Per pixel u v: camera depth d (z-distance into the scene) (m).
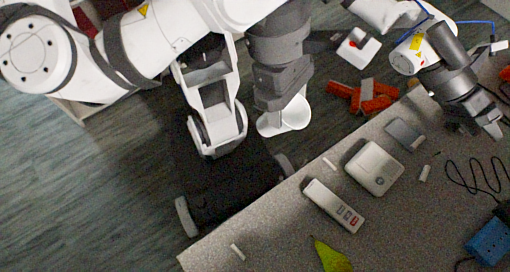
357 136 0.798
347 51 0.317
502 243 0.640
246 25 0.304
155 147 1.658
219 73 0.796
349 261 0.624
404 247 0.674
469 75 0.573
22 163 1.623
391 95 1.742
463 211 0.708
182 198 1.359
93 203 1.522
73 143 1.674
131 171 1.597
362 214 0.707
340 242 0.680
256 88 0.434
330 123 1.714
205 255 0.670
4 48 0.286
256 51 0.371
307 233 0.689
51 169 1.606
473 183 0.738
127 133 1.698
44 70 0.278
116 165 1.613
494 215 0.703
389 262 0.660
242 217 0.707
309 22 0.355
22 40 0.282
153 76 0.337
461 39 1.985
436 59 0.572
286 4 0.321
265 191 1.351
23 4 0.302
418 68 0.579
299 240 0.683
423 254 0.667
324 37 0.341
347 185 0.739
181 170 1.419
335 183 0.741
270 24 0.329
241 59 1.928
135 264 1.393
